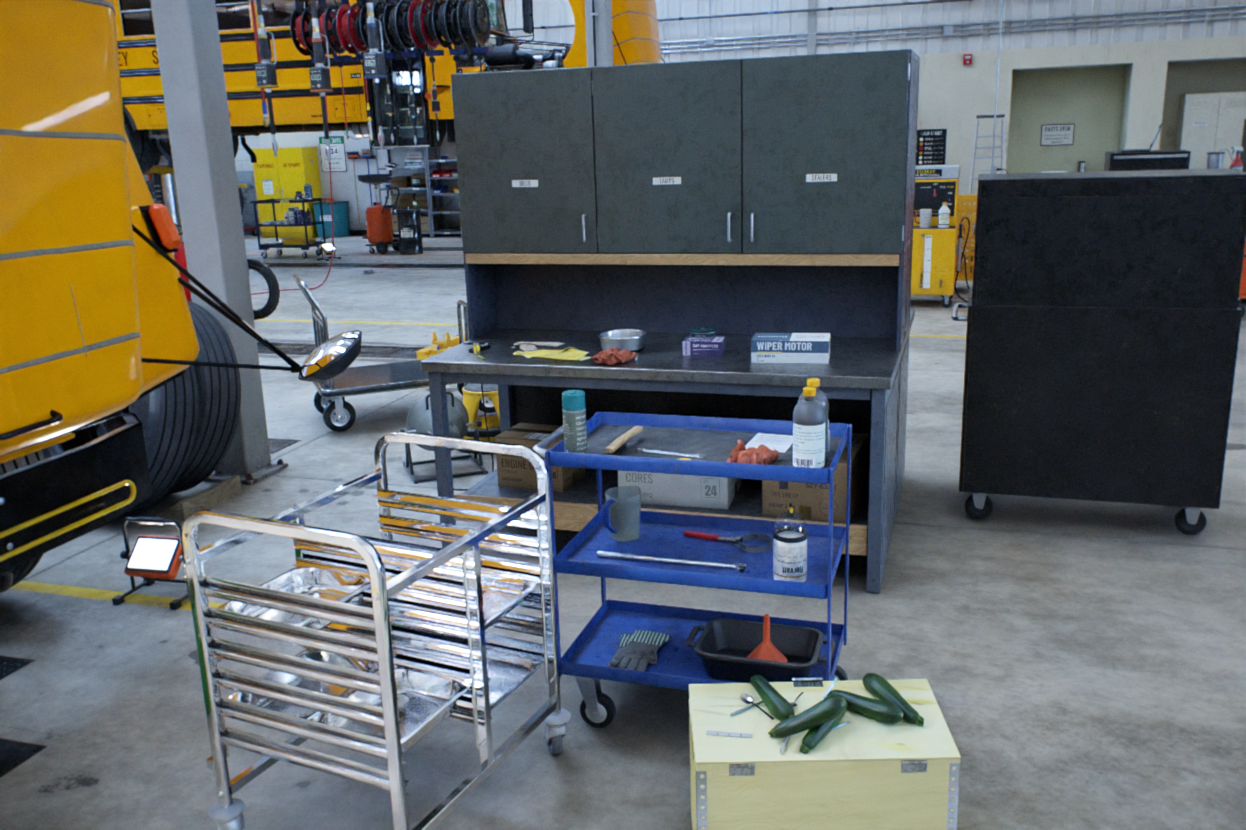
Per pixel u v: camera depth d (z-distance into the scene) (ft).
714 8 57.712
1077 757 10.205
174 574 14.203
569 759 10.430
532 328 17.040
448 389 25.788
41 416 9.161
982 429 15.761
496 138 15.393
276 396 25.667
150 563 14.252
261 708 8.643
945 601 13.567
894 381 14.617
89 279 9.836
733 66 14.149
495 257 15.852
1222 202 14.146
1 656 13.001
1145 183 14.359
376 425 22.776
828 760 8.319
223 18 47.120
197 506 17.630
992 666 11.930
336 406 22.113
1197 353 14.647
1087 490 15.528
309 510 9.610
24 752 10.911
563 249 15.505
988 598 13.613
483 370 14.685
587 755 10.486
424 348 28.752
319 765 8.504
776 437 10.874
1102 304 14.887
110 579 15.162
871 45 55.804
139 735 11.137
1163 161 30.835
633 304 16.428
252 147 68.378
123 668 12.572
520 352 15.080
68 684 12.248
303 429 22.657
